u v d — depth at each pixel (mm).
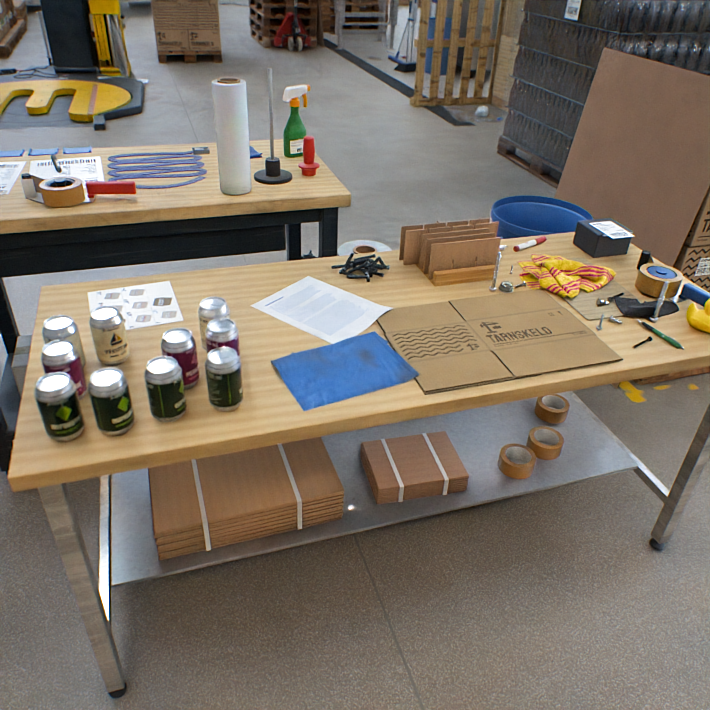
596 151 2720
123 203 1770
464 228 1760
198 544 1640
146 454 1125
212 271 1712
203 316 1330
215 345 1262
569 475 1942
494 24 7777
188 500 1658
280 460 1794
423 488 1822
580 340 1480
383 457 1889
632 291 1711
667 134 2367
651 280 1664
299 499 1675
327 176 2025
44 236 1744
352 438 2043
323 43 9580
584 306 1623
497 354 1418
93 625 1371
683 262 2377
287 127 2118
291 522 1707
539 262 1801
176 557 1638
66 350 1183
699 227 2295
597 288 1692
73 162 2040
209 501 1658
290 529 1721
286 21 9205
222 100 1700
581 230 1905
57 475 1091
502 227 2528
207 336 1263
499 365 1382
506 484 1900
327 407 1251
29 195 1764
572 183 2872
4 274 1804
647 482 1973
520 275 1749
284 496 1682
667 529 1919
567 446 2052
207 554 1650
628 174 2555
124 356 1337
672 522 1904
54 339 1242
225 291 1623
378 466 1857
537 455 1995
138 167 2016
